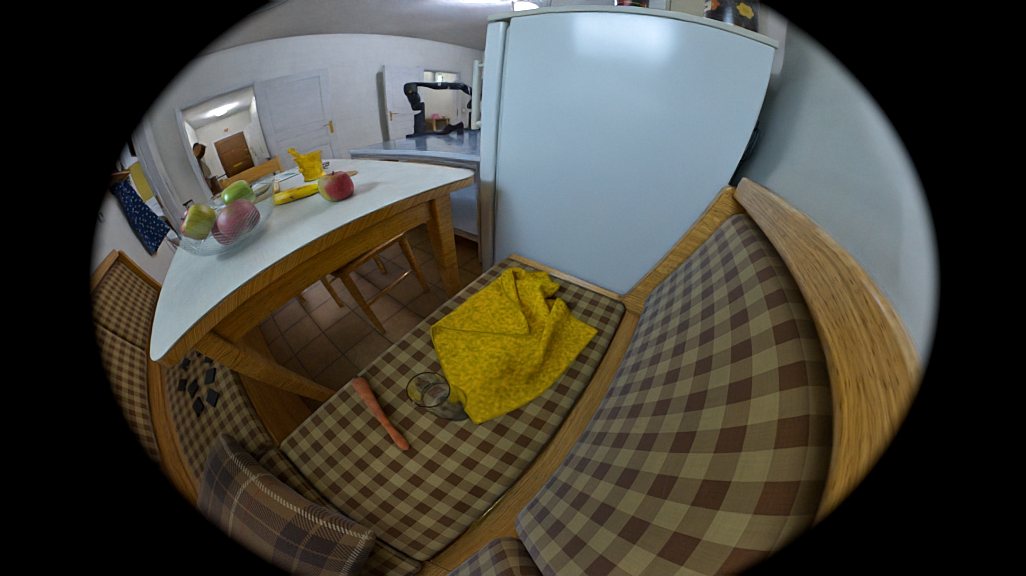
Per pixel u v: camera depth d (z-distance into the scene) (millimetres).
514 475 267
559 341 475
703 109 221
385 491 211
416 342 454
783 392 72
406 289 1143
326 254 346
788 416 57
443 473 258
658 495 84
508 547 108
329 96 1544
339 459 237
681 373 194
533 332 491
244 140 2889
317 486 178
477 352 445
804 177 136
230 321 210
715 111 211
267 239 257
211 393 221
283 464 188
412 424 322
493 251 814
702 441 101
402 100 2449
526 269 652
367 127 2500
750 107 165
